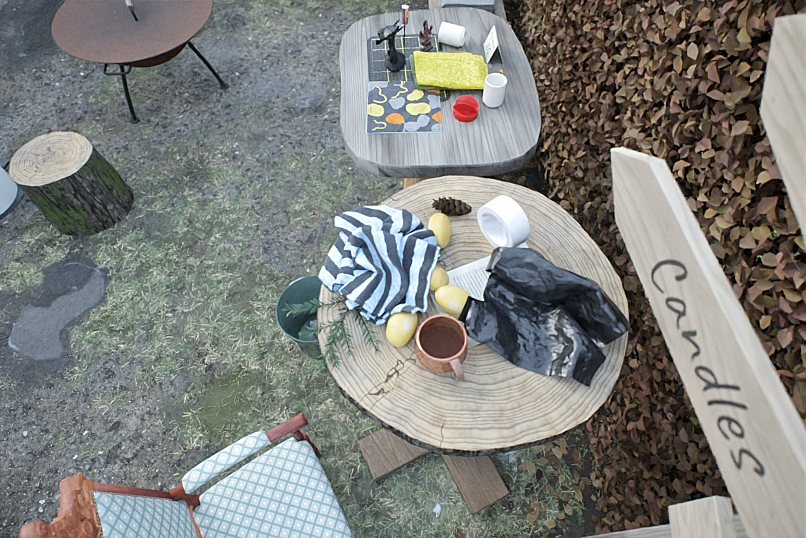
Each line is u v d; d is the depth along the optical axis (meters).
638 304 1.496
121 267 2.247
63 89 2.853
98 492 1.102
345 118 1.310
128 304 2.152
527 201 1.119
